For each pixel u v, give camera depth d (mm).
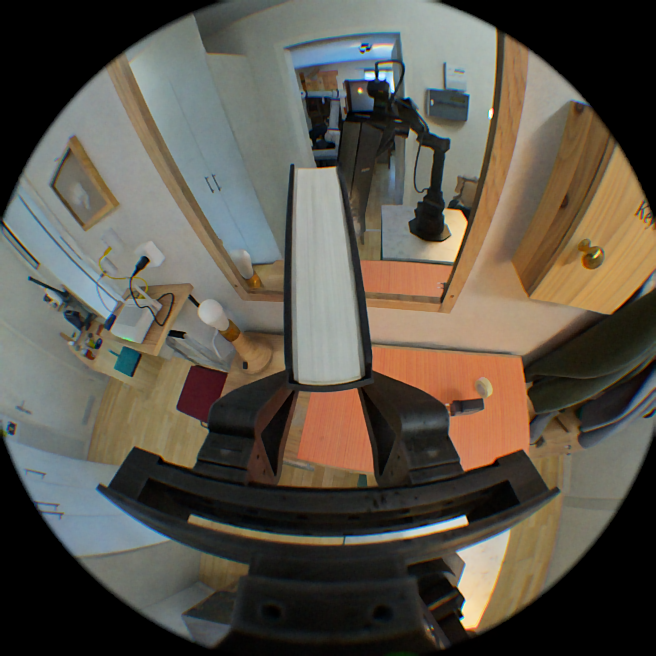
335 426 512
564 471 758
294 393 121
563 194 128
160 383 1735
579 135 64
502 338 482
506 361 507
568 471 718
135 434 1467
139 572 373
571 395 331
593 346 262
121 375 1359
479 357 533
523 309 368
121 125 146
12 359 580
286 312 89
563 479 730
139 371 1561
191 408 860
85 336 1321
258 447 67
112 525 489
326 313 93
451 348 585
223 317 460
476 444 417
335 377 85
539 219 188
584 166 79
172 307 498
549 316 355
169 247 415
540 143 115
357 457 463
